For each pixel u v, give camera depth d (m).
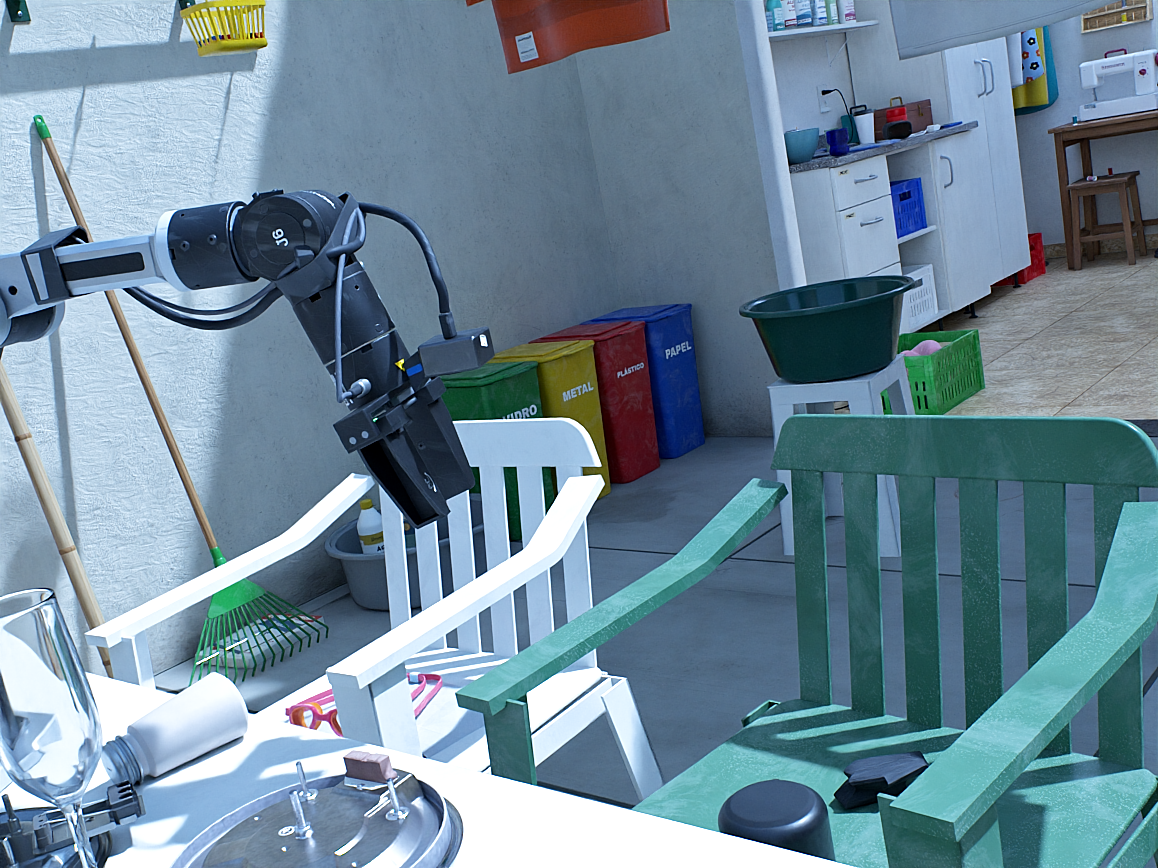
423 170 4.041
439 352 0.871
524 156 4.391
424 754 1.528
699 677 2.665
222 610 3.124
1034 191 7.235
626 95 4.497
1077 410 4.084
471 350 0.866
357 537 3.737
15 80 3.057
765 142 4.260
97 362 3.215
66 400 3.154
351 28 3.823
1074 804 1.164
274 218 0.856
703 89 4.287
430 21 4.063
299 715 1.670
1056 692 0.953
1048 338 5.212
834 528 3.423
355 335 0.874
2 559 3.035
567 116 4.559
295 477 3.672
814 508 1.435
